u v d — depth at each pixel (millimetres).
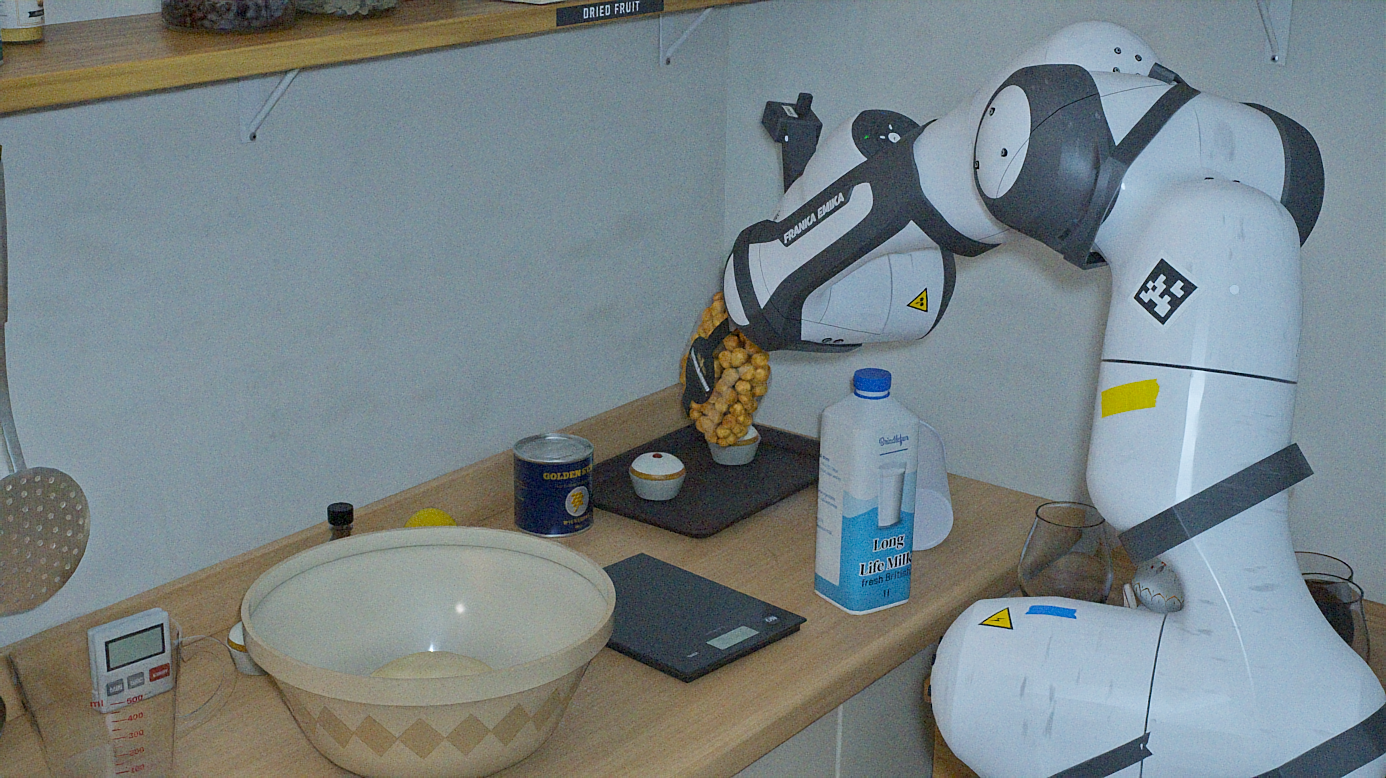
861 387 1784
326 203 1784
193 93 1637
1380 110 1803
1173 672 1056
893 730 1867
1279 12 1832
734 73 2240
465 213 1937
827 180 1540
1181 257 1065
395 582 1648
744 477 2157
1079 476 2092
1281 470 1058
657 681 1688
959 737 1101
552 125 2015
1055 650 1078
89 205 1576
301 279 1778
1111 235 1121
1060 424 2090
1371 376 1870
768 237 1472
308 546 1830
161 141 1620
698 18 2096
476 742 1445
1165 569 1770
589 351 2143
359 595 1632
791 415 2310
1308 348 1901
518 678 1414
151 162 1616
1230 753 1040
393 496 1925
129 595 1692
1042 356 2084
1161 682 1055
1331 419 1904
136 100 1592
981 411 2147
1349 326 1871
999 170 1140
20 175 1518
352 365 1853
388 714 1412
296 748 1563
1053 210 1122
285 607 1569
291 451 1812
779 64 2199
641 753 1567
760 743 1629
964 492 2133
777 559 1946
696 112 2212
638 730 1603
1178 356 1058
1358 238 1845
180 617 1721
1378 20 1785
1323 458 1919
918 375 2186
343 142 1785
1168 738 1050
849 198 1384
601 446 2167
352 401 1863
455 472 1992
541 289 2055
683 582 1849
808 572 1917
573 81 2028
